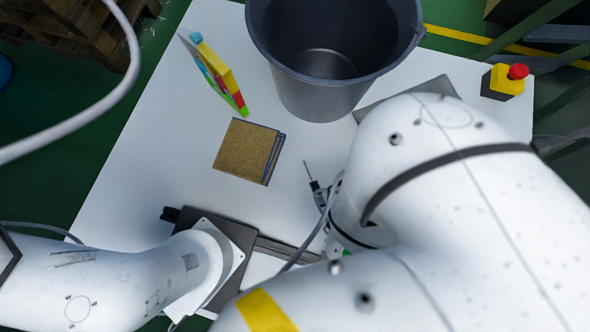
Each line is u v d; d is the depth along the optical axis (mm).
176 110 592
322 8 527
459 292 67
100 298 196
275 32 510
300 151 563
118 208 528
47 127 1391
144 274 228
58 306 192
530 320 60
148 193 537
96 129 1387
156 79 616
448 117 104
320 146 566
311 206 529
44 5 1020
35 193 1287
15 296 194
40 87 1463
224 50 640
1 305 193
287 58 618
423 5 1631
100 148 1356
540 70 1220
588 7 1322
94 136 1375
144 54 1526
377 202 114
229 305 88
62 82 1472
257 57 634
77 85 1466
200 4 682
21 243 219
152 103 598
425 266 77
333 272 83
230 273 454
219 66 409
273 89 608
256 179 532
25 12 1222
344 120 585
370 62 547
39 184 1300
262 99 600
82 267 211
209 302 446
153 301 229
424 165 95
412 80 615
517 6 1450
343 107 498
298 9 515
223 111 591
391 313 65
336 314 68
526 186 80
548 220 73
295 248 478
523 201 77
